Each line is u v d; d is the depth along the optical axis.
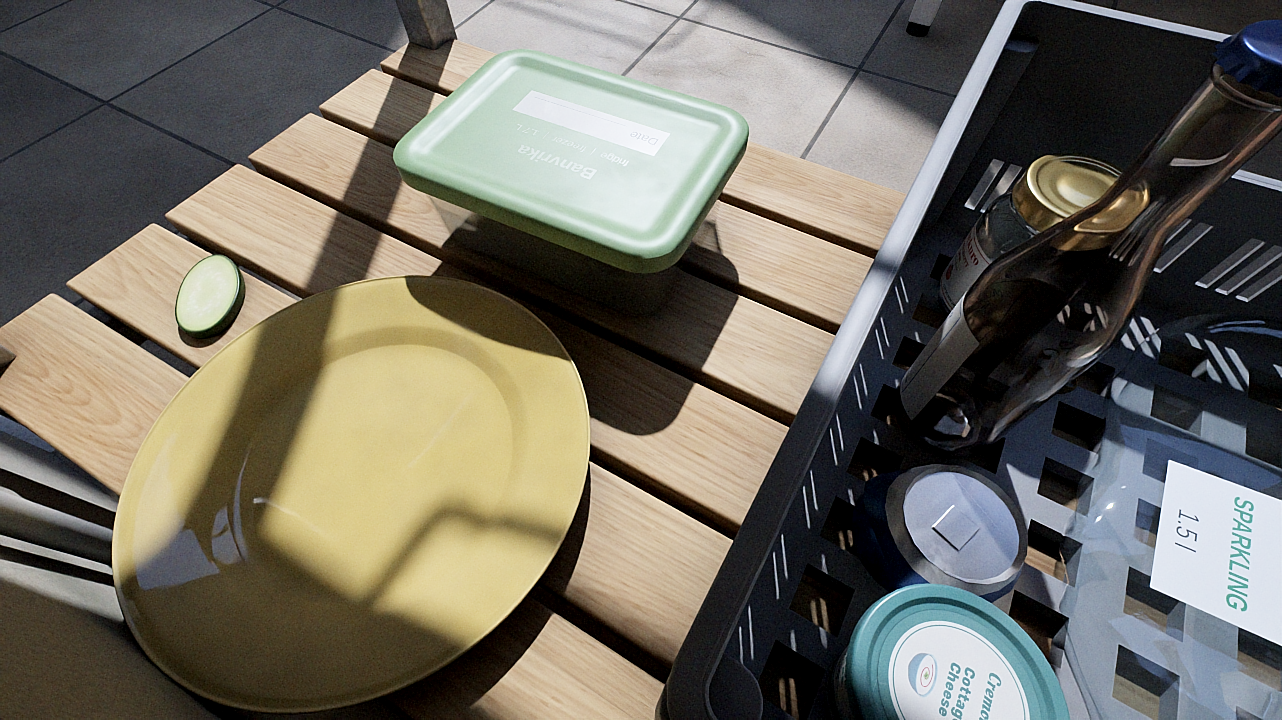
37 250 0.754
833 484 0.335
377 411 0.369
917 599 0.223
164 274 0.441
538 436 0.348
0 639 0.221
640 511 0.340
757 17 1.044
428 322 0.395
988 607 0.221
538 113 0.413
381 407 0.370
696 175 0.375
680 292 0.427
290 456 0.353
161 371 0.395
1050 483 0.347
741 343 0.403
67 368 0.397
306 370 0.382
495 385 0.377
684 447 0.361
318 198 0.500
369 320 0.396
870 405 0.362
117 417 0.376
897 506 0.277
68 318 0.419
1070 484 0.347
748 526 0.166
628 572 0.321
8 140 0.872
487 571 0.305
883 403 0.376
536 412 0.357
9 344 0.408
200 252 0.452
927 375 0.312
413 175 0.377
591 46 1.000
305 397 0.375
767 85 0.935
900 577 0.271
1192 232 0.753
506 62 0.443
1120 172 0.321
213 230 0.465
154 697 0.251
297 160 0.510
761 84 0.936
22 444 0.557
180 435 0.347
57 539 0.315
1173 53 0.304
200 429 0.351
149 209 0.793
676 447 0.361
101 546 0.338
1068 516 0.324
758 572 0.159
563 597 0.316
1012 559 0.262
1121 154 0.349
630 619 0.309
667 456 0.358
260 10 1.067
